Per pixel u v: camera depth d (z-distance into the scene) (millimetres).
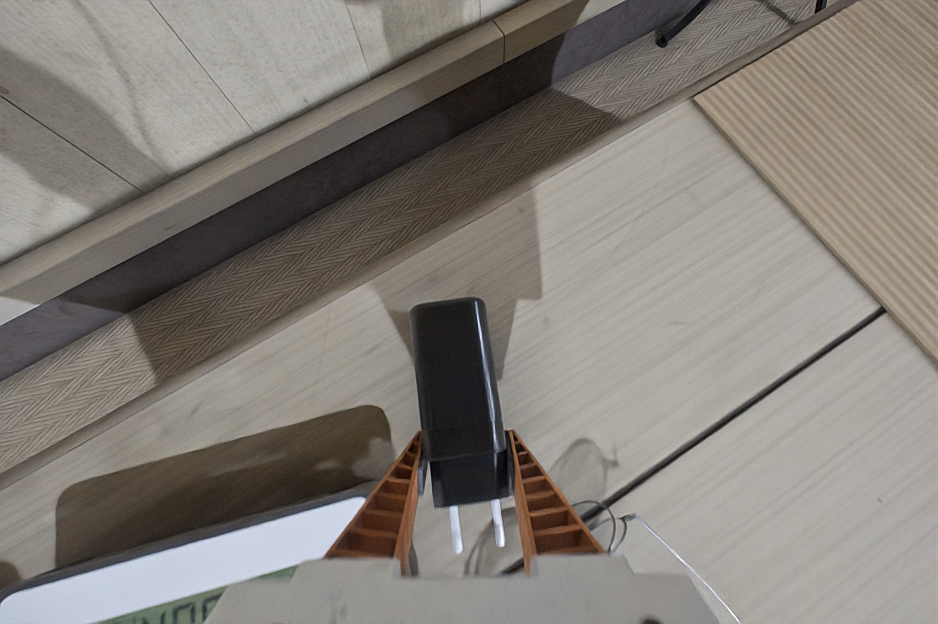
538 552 141
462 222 278
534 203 281
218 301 1104
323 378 253
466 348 186
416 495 174
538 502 160
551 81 1246
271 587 103
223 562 200
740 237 274
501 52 1003
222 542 202
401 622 95
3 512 236
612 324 260
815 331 258
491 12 961
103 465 242
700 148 291
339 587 104
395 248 1137
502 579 107
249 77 788
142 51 664
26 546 232
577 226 277
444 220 1157
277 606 98
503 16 978
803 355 255
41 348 1036
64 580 199
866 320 261
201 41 696
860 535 229
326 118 912
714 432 244
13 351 995
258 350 258
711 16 1325
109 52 642
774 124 291
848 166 281
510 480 180
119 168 800
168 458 243
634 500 235
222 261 1127
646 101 1248
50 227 823
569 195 283
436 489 189
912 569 225
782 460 239
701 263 270
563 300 264
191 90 752
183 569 200
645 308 263
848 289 265
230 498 237
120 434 246
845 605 221
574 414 247
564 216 279
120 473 241
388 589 103
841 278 266
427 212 1163
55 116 674
